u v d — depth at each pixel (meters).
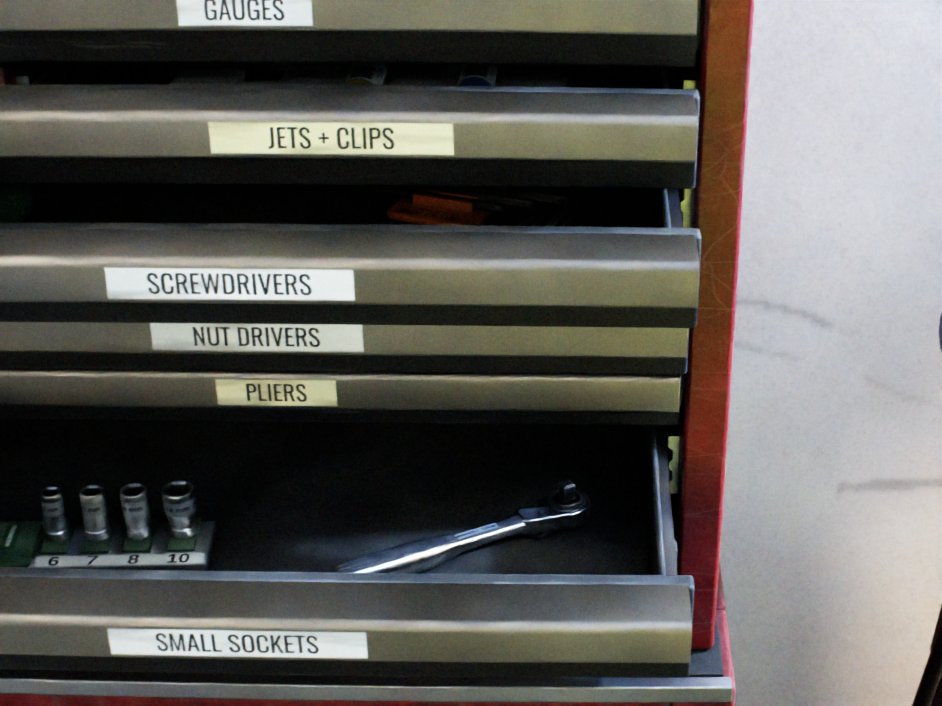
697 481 0.797
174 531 0.753
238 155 0.650
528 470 0.830
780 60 1.170
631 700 0.828
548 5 0.653
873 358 1.294
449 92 0.667
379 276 0.632
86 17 0.646
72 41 0.677
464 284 0.636
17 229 0.645
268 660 0.687
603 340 0.696
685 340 0.697
